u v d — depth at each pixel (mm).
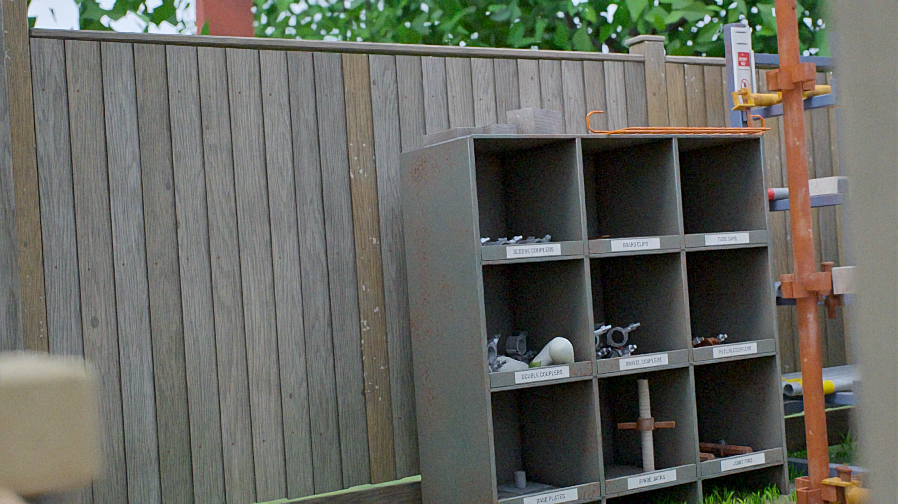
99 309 3469
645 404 3887
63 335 3413
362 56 3949
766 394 4116
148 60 3577
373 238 3938
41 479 673
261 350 3718
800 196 2770
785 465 4065
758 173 4094
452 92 4115
